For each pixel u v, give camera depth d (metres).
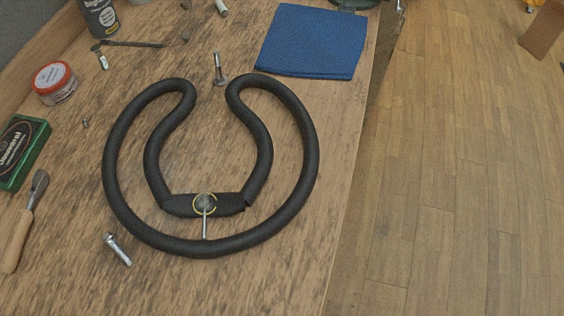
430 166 1.464
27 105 0.504
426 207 1.360
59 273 0.366
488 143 1.544
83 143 0.466
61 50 0.563
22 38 0.479
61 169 0.442
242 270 0.382
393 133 1.551
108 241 0.374
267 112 0.501
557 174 1.462
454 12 2.138
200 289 0.369
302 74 0.536
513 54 1.942
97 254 0.383
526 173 1.460
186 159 0.456
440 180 1.428
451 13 2.127
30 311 0.338
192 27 0.605
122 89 0.521
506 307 1.133
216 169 0.450
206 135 0.477
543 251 1.250
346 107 0.511
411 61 1.821
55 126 0.481
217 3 0.626
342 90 0.529
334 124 0.493
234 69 0.546
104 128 0.480
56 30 0.533
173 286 0.369
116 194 0.404
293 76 0.541
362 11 0.647
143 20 0.619
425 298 1.165
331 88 0.530
